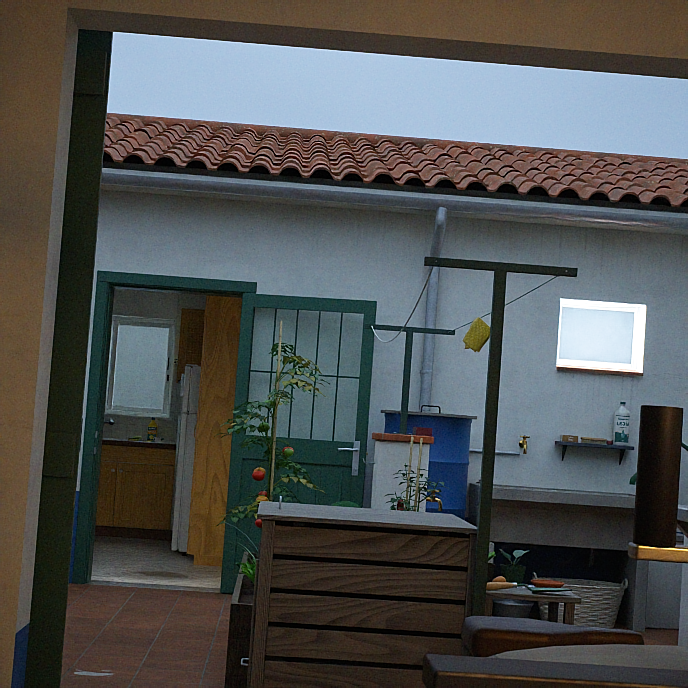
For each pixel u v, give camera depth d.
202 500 11.434
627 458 9.909
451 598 5.064
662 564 9.470
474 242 9.935
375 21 3.685
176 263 9.824
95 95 3.913
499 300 5.016
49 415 3.870
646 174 11.747
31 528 3.678
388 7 3.688
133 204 9.830
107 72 3.926
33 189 3.618
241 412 9.717
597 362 10.085
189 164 10.117
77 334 3.885
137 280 9.792
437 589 5.063
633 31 3.717
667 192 10.194
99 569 10.609
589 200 9.991
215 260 9.838
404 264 9.902
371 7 3.686
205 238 9.843
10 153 3.620
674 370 9.958
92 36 3.930
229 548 9.667
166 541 13.292
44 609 3.842
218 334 11.510
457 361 9.885
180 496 12.073
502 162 11.554
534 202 9.769
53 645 3.838
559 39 3.707
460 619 5.062
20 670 3.671
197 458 11.449
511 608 9.252
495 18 3.701
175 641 7.517
